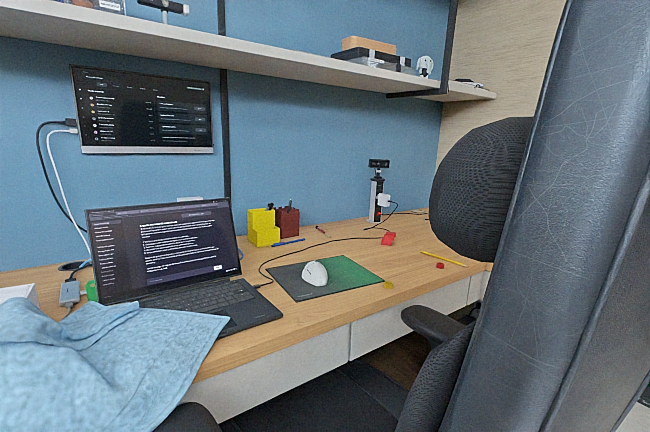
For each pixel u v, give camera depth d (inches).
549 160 6.02
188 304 28.28
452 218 10.15
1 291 23.61
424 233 54.10
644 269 6.00
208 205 33.07
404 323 35.34
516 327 6.70
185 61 38.67
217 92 42.79
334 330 29.15
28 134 33.10
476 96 58.99
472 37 63.33
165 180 41.48
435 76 66.70
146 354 21.68
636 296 6.20
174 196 42.53
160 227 30.28
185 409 20.56
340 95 54.16
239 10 42.15
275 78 46.98
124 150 37.58
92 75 34.43
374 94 58.36
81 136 35.03
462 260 42.73
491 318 7.13
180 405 20.89
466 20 63.90
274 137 48.92
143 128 38.19
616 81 5.24
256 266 38.14
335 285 33.90
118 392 18.97
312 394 32.65
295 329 26.25
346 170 58.47
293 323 27.06
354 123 57.17
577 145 5.68
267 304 28.90
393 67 48.38
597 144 5.46
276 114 48.29
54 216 35.77
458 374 9.20
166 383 20.45
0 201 32.99
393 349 73.21
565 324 6.10
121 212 28.64
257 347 24.29
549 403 6.67
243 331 25.71
